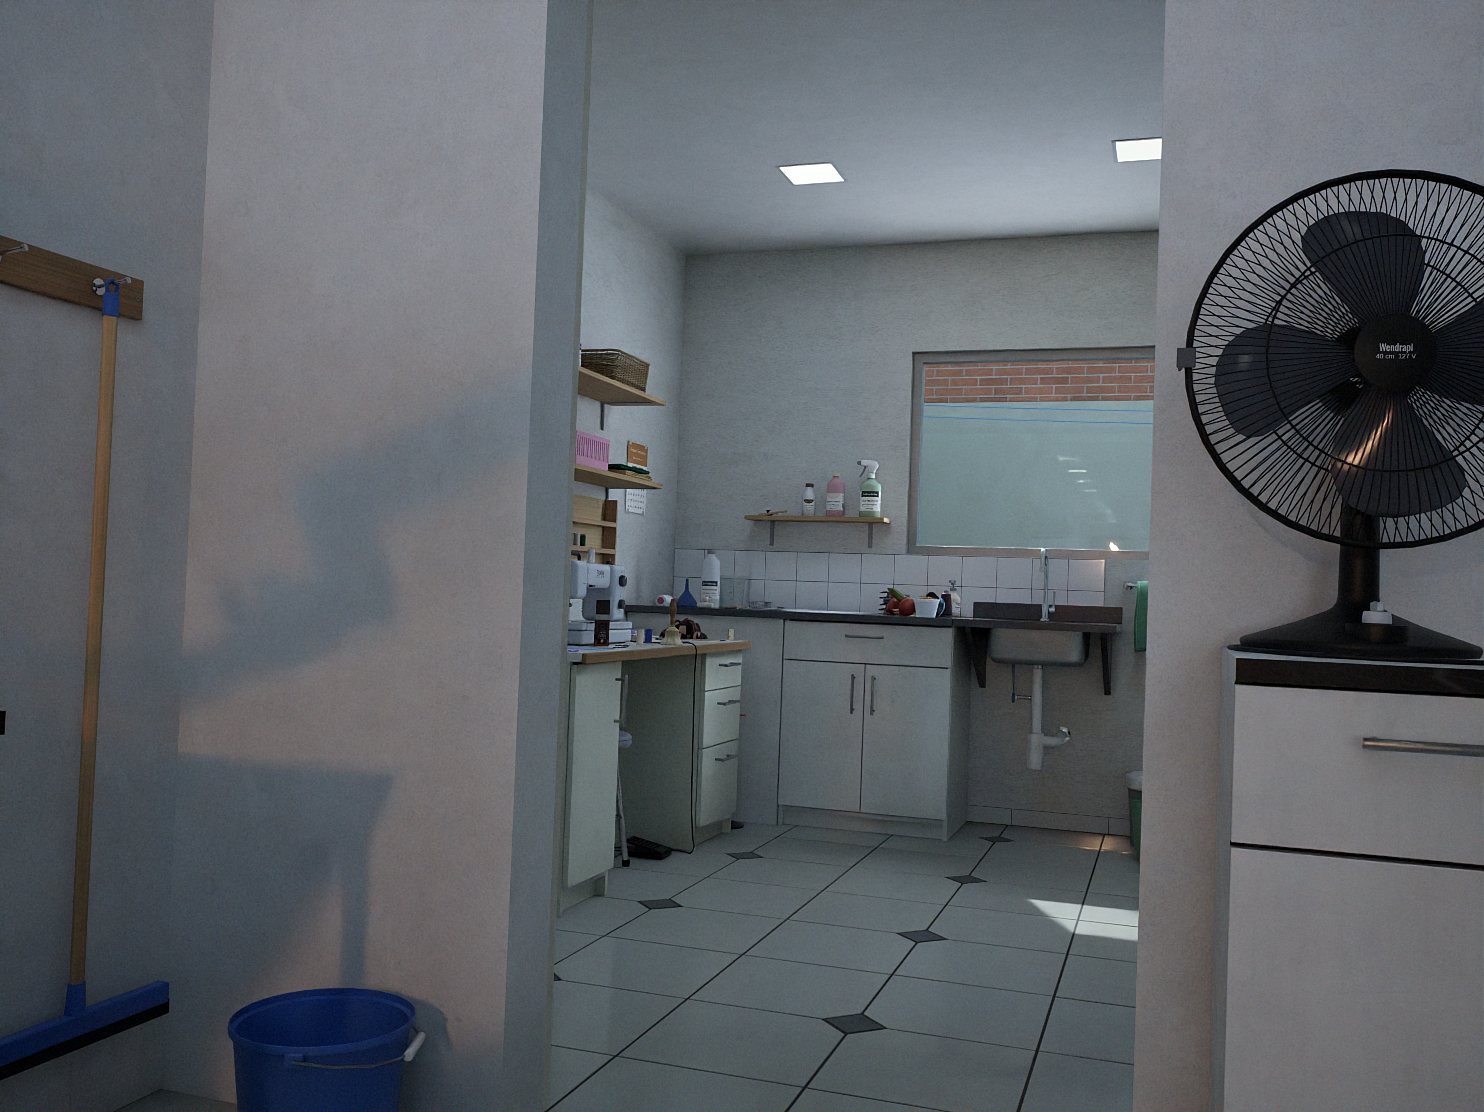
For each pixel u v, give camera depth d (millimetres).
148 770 2281
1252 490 1773
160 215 2272
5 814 2003
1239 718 1352
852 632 5152
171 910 2339
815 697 5191
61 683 2097
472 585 2162
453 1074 2140
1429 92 1719
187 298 2339
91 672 2089
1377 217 1480
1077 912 3938
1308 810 1328
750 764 5270
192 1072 2311
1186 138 1818
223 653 2322
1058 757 5384
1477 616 1678
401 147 2239
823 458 5761
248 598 2309
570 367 2276
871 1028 2805
